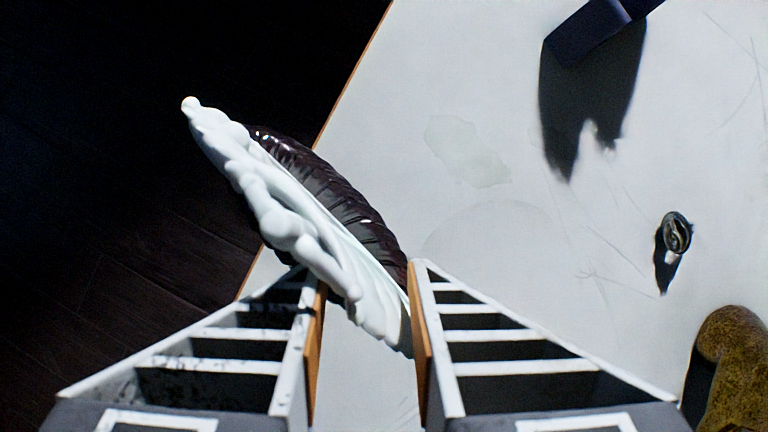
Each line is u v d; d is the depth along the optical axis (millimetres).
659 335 311
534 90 316
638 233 314
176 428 71
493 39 317
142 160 1180
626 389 83
